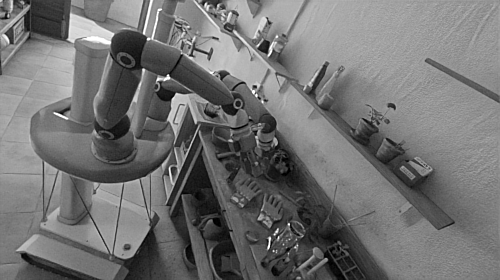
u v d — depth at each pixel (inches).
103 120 26.52
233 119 26.47
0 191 55.19
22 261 47.30
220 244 55.50
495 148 31.16
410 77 40.93
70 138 32.66
